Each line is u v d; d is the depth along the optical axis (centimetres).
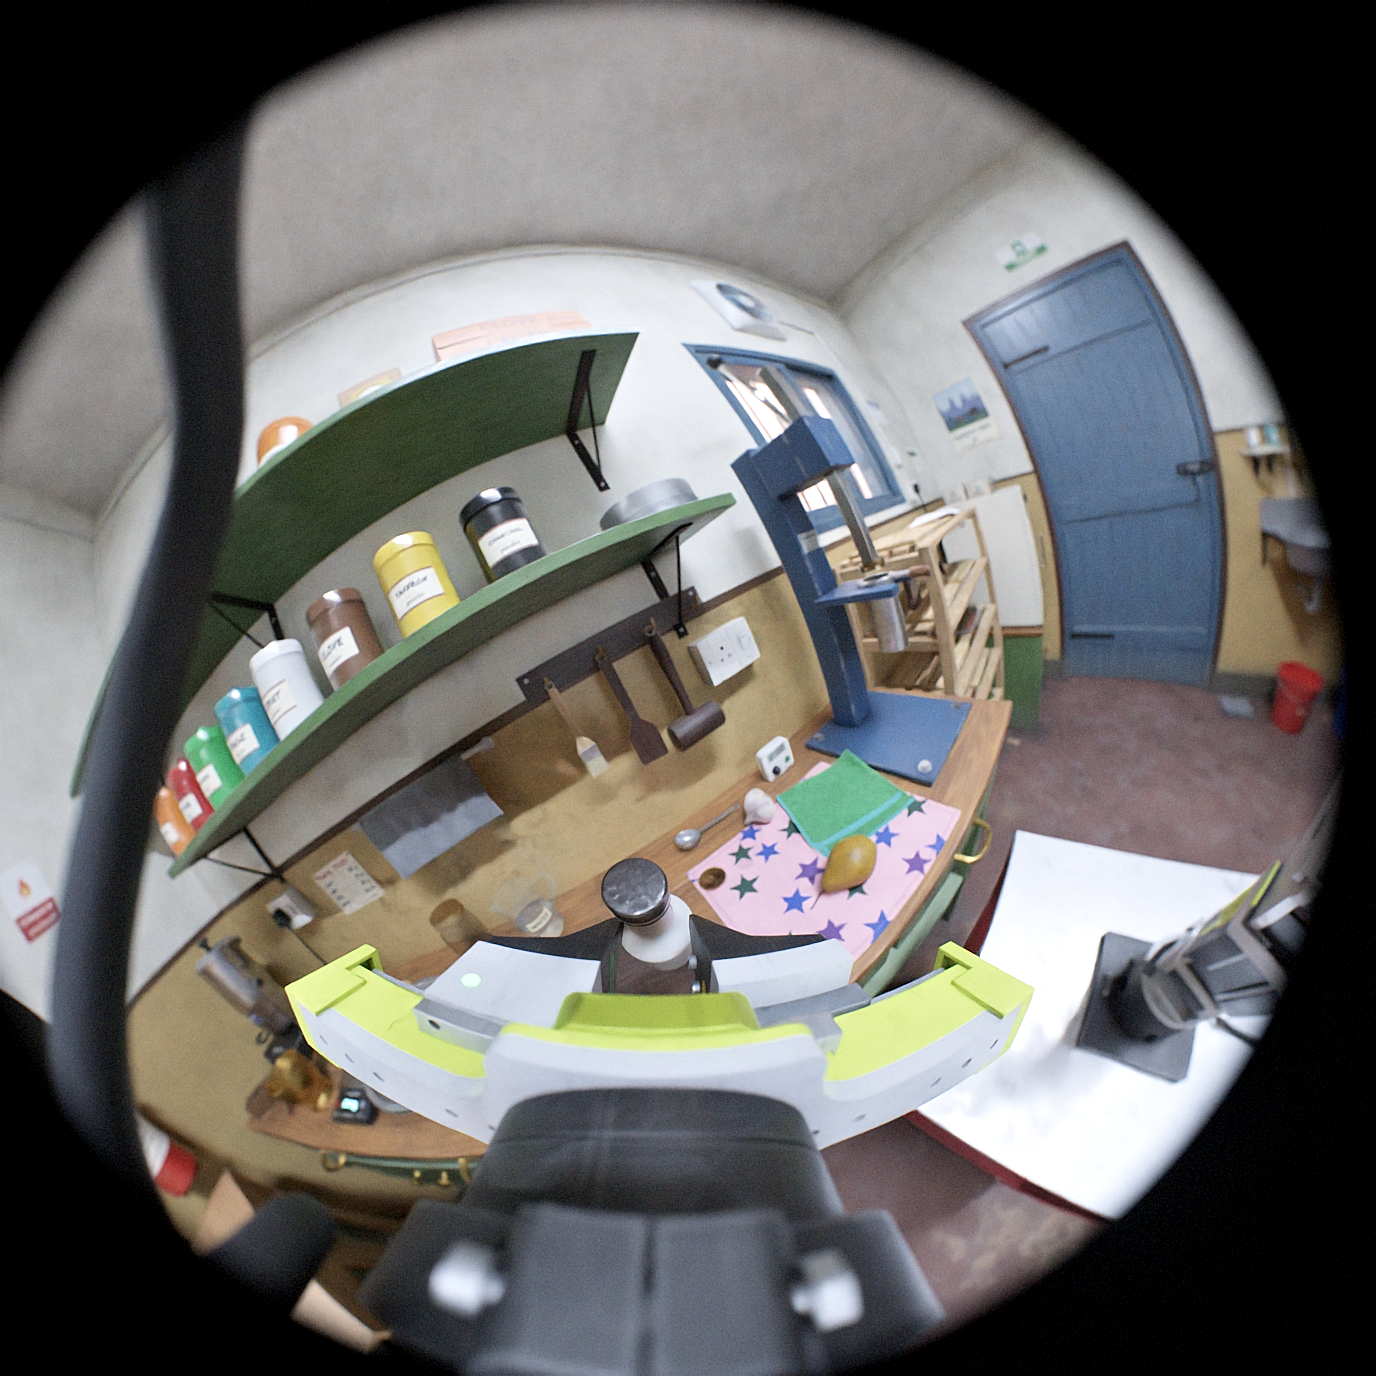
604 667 47.4
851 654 50.8
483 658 46.8
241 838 29.4
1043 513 52.4
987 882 50.4
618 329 23.8
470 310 31.6
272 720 22.2
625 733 55.4
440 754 45.8
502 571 31.4
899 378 75.7
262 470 13.1
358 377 27.7
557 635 50.1
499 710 48.4
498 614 34.8
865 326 65.1
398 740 43.1
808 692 68.4
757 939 7.4
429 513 40.5
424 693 44.1
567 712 46.3
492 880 50.1
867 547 35.2
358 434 19.6
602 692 53.4
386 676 27.0
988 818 66.9
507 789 49.9
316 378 23.1
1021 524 50.3
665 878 9.0
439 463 35.0
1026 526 48.7
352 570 37.1
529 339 20.9
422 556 28.1
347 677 26.2
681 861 50.0
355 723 35.3
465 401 25.8
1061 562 53.9
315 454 17.3
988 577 64.8
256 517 16.6
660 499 33.9
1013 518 52.3
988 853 57.4
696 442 53.7
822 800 44.1
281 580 29.0
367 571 38.2
